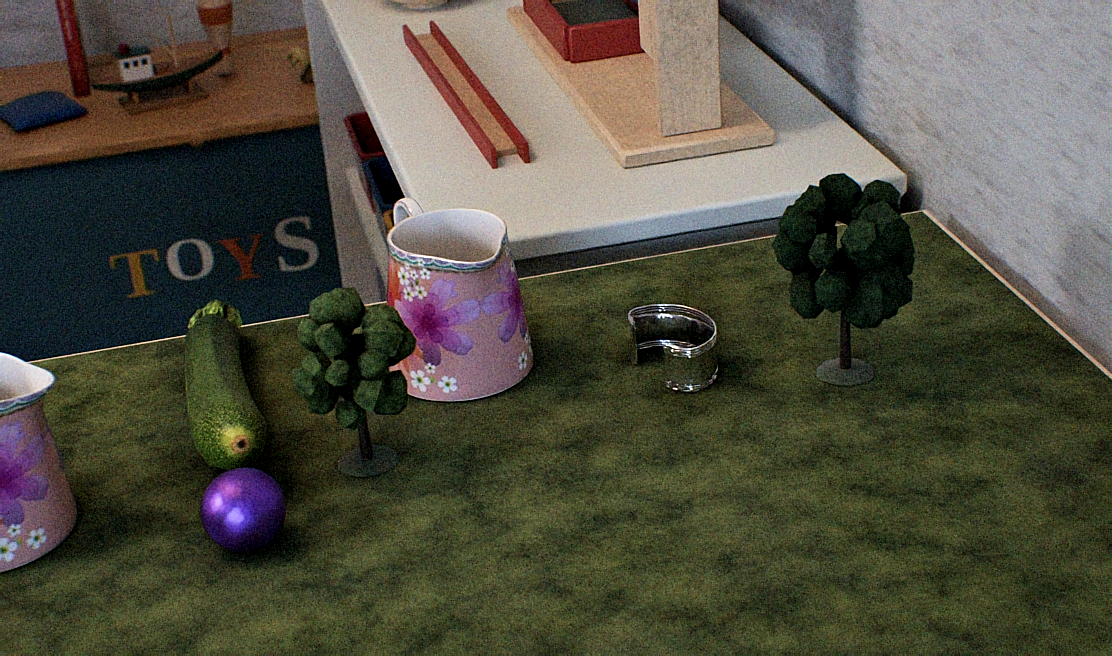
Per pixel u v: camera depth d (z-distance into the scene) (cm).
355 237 237.3
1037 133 109.1
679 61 129.7
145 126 257.4
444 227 106.0
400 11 170.5
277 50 285.6
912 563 85.5
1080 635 79.7
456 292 100.1
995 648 79.3
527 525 90.7
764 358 105.0
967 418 97.3
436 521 91.7
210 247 264.5
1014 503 89.5
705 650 80.6
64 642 84.4
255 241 265.9
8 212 254.7
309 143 261.5
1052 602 82.0
